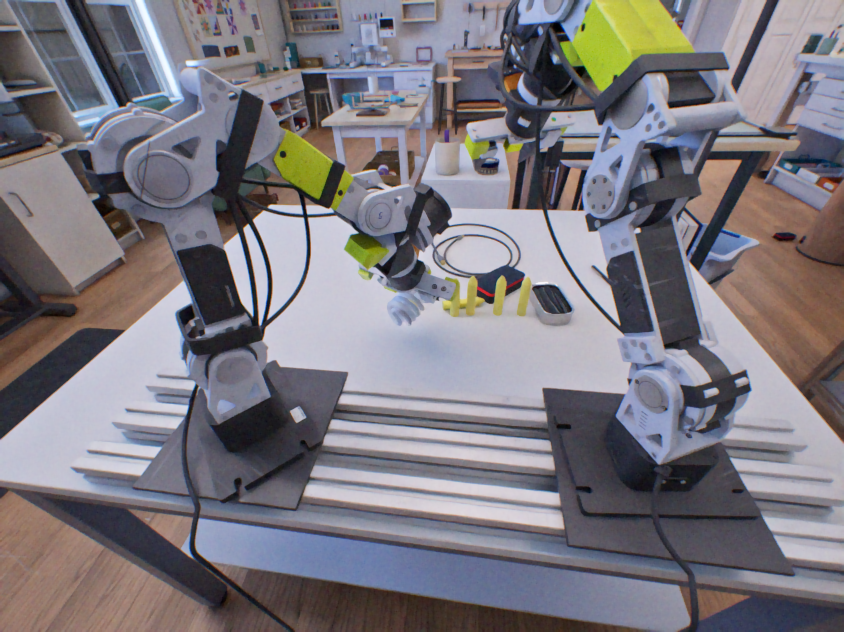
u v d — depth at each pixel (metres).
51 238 2.024
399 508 0.399
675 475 0.365
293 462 0.438
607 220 0.355
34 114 2.254
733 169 3.517
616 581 0.805
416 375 0.601
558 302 0.705
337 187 0.356
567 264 0.457
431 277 0.549
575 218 1.044
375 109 2.486
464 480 0.461
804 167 2.903
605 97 0.305
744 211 2.784
